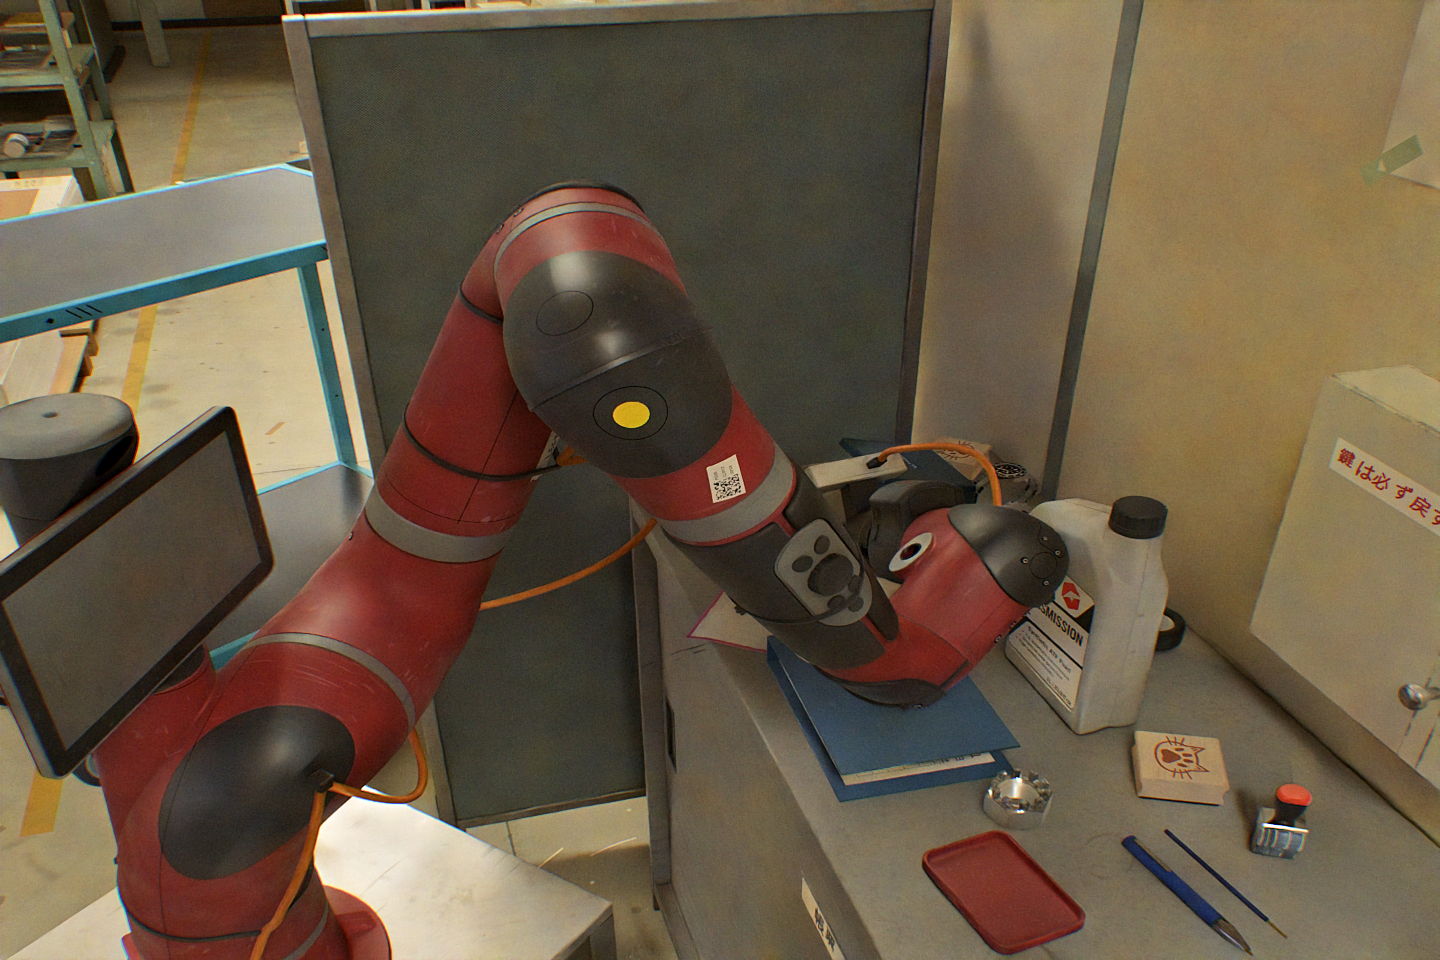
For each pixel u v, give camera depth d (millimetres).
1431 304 939
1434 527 880
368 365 1566
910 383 1791
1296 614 1035
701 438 701
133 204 2288
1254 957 927
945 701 1136
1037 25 1374
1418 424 879
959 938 943
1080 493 1466
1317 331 1056
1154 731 1151
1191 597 1295
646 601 1661
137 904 910
